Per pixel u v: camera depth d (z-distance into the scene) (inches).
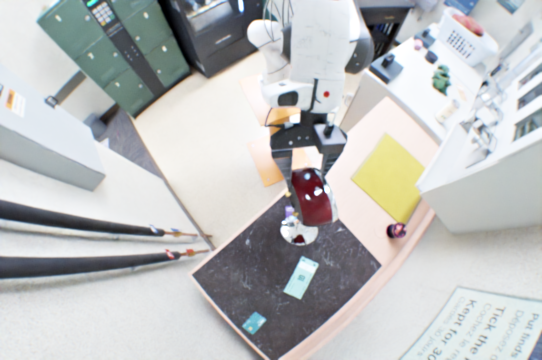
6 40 21.67
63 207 16.75
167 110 79.35
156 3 45.25
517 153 8.02
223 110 77.39
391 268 25.62
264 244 29.02
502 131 11.16
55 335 7.26
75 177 20.26
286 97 10.47
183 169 71.18
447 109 28.90
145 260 22.85
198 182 69.53
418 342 11.72
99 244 19.32
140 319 16.64
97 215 22.50
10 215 7.99
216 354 21.74
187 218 61.56
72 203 18.73
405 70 36.85
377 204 29.85
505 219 11.24
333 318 25.48
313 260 28.07
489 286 9.65
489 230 13.61
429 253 21.36
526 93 9.08
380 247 28.00
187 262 38.63
